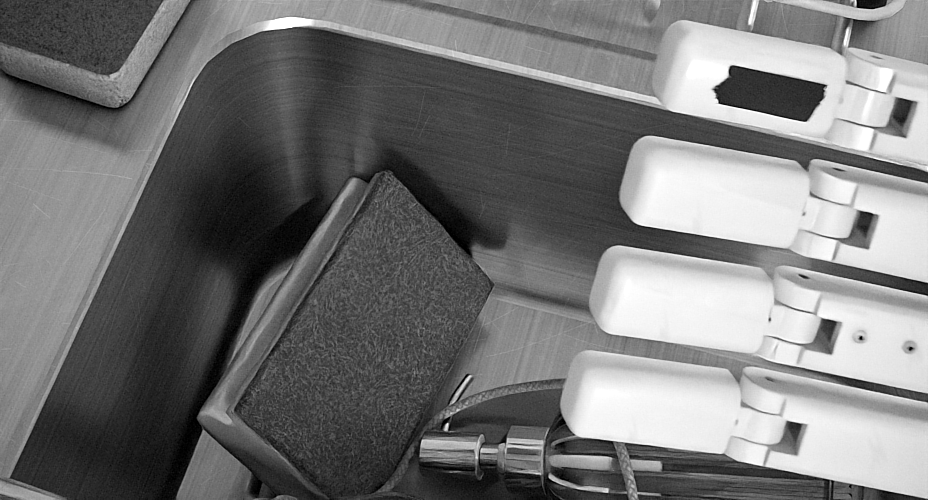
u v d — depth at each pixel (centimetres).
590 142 78.4
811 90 26.9
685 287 28.0
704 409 29.0
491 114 78.8
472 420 83.8
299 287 81.6
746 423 29.5
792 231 27.9
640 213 27.4
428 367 83.2
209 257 82.5
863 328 28.7
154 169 73.2
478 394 82.3
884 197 27.9
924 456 29.6
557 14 78.5
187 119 75.8
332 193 87.0
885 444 29.5
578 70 75.9
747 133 75.0
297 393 78.0
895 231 28.1
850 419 29.3
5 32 72.4
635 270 27.8
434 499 81.7
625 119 76.5
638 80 75.7
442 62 76.9
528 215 84.0
